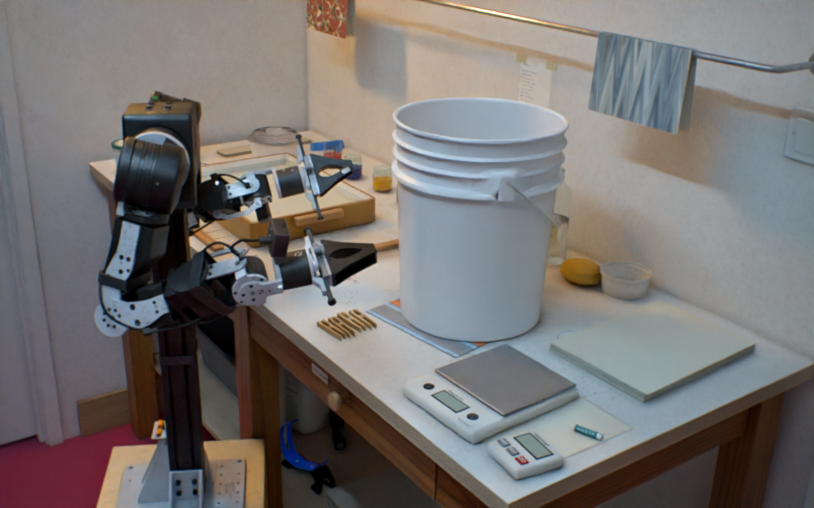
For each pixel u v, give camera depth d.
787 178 1.557
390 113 2.518
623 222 1.887
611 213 1.909
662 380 1.464
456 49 2.225
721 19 1.602
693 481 1.869
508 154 1.462
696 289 1.765
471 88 2.207
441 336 1.609
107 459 2.689
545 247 1.604
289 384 2.386
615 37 1.640
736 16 1.576
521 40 2.030
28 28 2.348
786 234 1.580
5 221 2.526
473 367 1.465
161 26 2.545
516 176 1.470
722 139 1.649
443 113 1.712
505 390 1.402
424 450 1.344
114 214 2.521
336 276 1.398
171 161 1.354
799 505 1.668
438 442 1.320
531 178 1.499
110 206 2.538
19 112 2.400
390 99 2.504
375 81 2.548
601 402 1.432
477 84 2.186
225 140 2.768
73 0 2.389
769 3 1.521
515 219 1.516
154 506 1.744
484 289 1.557
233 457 1.913
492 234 1.516
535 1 1.970
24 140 2.430
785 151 1.540
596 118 1.891
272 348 1.822
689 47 1.668
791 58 1.508
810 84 1.489
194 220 1.771
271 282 1.356
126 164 1.337
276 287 1.363
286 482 2.219
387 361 1.536
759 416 1.580
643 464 1.455
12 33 2.330
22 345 2.667
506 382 1.424
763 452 1.629
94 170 2.489
